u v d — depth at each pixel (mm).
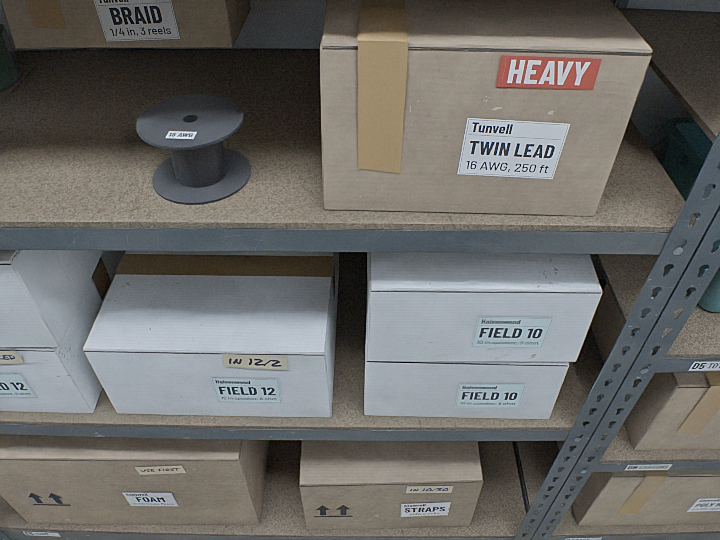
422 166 585
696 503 1162
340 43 503
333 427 908
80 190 653
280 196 647
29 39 741
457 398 880
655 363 786
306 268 921
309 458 1121
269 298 874
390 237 628
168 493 1125
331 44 503
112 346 804
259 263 928
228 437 930
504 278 728
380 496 1126
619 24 535
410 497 1134
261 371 835
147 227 619
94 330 824
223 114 630
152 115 629
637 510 1184
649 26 832
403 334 773
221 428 913
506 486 1309
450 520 1218
